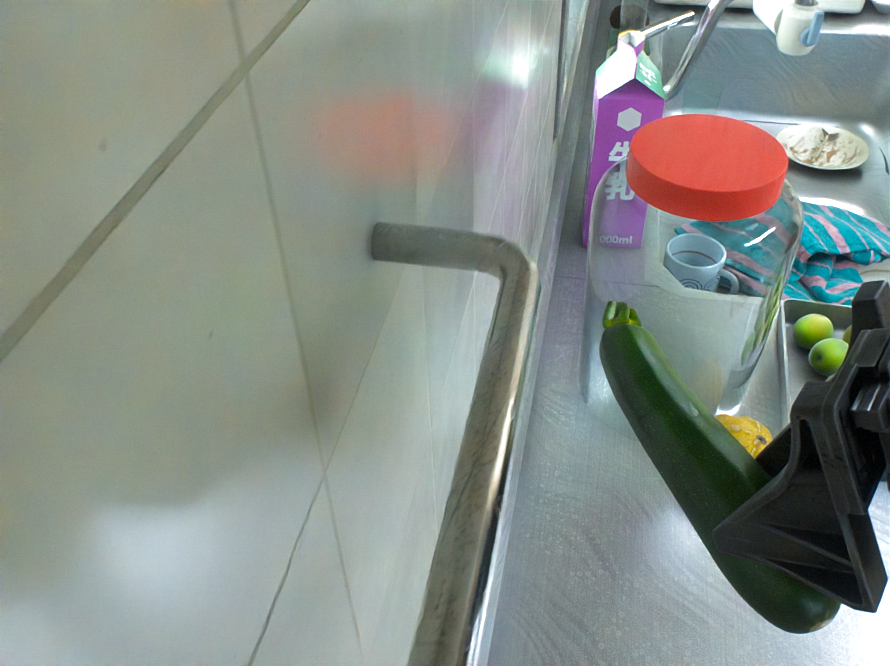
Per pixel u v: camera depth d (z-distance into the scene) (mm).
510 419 162
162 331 112
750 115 1582
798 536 357
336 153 176
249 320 141
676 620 644
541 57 626
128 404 106
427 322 299
